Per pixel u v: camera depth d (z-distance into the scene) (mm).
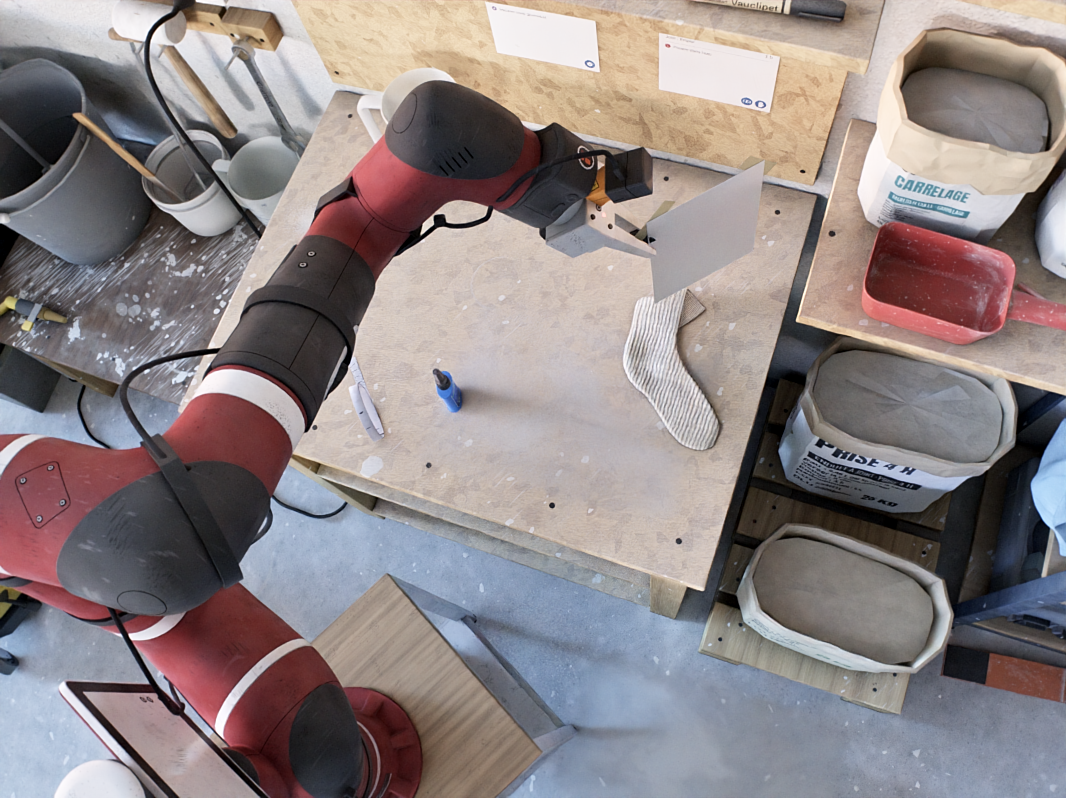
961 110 838
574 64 1115
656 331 1169
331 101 1384
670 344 1158
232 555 556
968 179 828
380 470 1164
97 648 1964
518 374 1183
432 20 1128
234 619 896
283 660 877
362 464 1170
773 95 1039
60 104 1679
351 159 1340
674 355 1149
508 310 1216
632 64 1078
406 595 1255
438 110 715
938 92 855
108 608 672
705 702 1754
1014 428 1318
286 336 662
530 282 1226
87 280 1763
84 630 1983
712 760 1714
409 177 753
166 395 1646
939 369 1404
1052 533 1291
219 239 1749
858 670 1570
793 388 1799
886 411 1383
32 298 1769
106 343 1705
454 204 1286
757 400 1126
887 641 1410
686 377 1141
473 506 1130
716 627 1663
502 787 1147
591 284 1212
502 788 1147
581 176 784
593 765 1741
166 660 877
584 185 789
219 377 629
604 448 1131
